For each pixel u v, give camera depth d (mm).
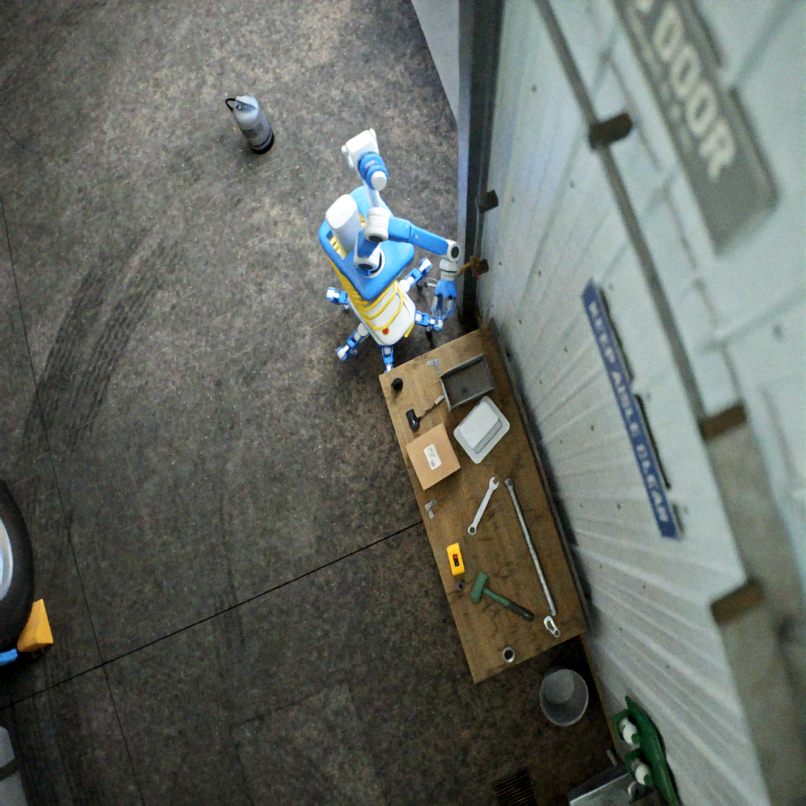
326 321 4094
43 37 4411
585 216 1452
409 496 3971
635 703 2686
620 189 997
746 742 1394
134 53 4351
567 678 3824
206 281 4158
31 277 4229
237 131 4247
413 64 4231
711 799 1858
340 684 3886
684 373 968
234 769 3864
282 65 4277
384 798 3810
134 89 4322
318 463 4015
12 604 3643
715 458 875
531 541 3043
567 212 1575
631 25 887
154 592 3988
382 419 4021
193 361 4113
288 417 4050
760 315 816
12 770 3263
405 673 3875
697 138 820
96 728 3924
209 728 3895
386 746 3839
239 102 3762
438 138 4173
